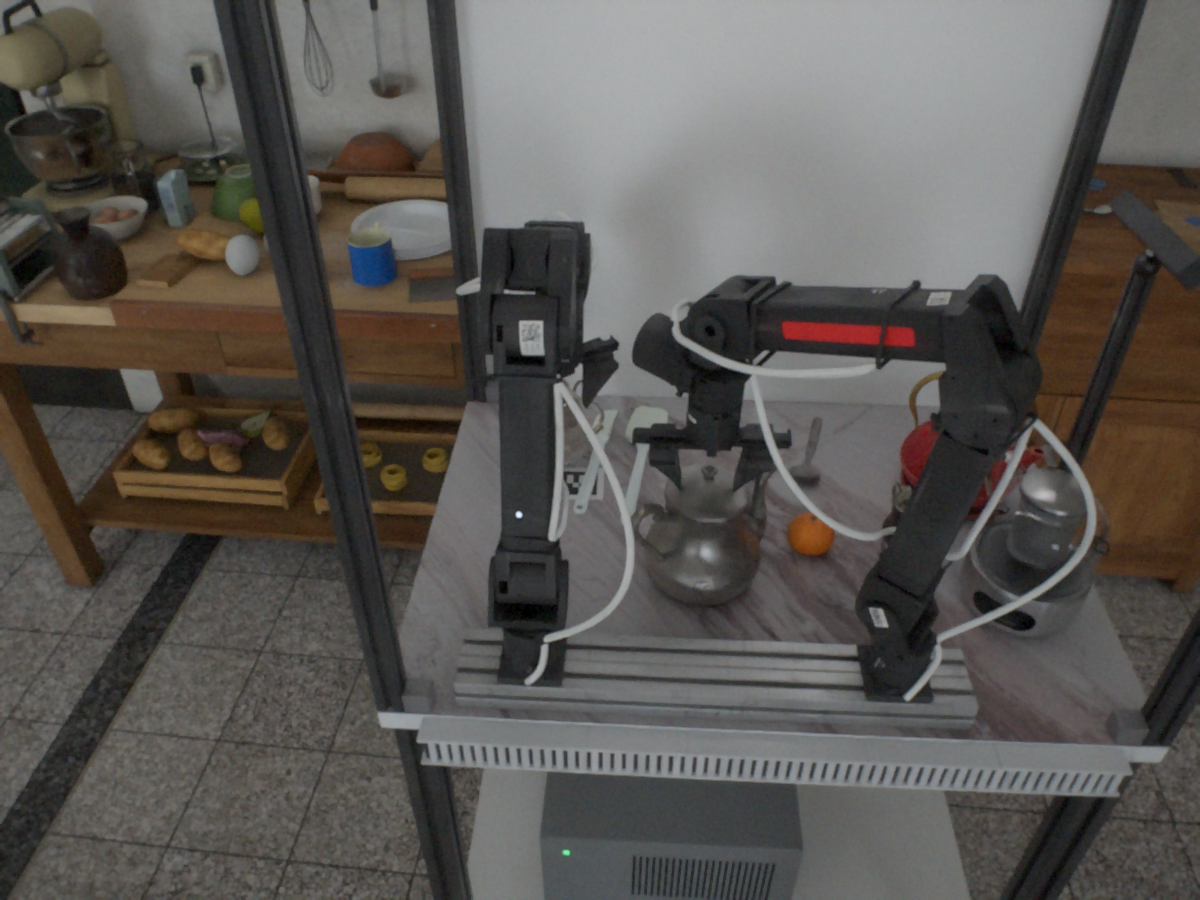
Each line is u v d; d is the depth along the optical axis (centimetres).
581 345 118.5
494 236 86.6
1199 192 208.5
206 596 237.3
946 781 99.1
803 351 84.5
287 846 184.2
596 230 133.0
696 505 107.4
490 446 140.0
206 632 227.9
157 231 207.1
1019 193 125.8
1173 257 92.2
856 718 100.1
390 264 180.8
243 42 60.6
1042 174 124.0
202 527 232.5
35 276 186.9
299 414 255.8
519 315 85.7
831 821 163.0
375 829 187.2
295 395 290.2
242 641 225.7
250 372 193.0
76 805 190.9
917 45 115.2
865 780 99.8
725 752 98.8
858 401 148.0
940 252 131.8
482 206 131.8
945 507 83.3
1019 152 122.5
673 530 111.1
